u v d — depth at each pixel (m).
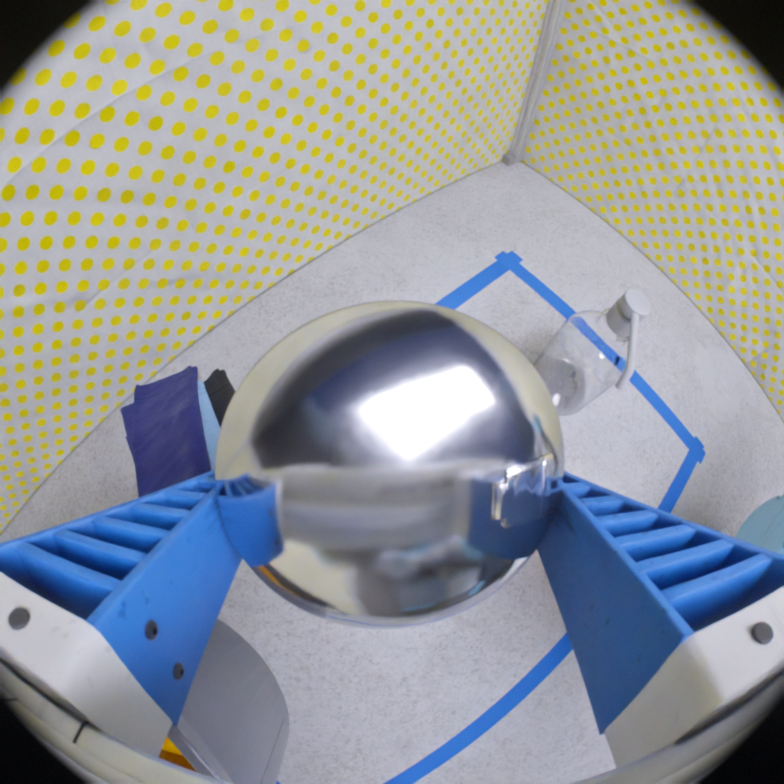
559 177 0.546
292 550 0.064
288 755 0.251
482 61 0.348
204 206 0.295
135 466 0.349
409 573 0.066
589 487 0.078
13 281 0.184
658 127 0.338
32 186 0.150
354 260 0.474
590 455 0.383
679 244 0.440
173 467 0.345
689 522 0.056
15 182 0.134
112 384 0.357
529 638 0.309
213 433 0.360
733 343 0.444
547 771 0.239
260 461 0.062
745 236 0.329
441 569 0.067
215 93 0.211
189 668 0.051
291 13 0.183
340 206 0.428
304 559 0.064
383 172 0.427
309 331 0.065
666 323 0.459
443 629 0.315
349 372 0.062
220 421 0.378
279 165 0.319
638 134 0.373
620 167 0.439
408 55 0.289
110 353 0.328
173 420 0.363
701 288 0.449
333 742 0.262
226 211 0.319
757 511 0.219
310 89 0.265
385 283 0.460
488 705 0.281
